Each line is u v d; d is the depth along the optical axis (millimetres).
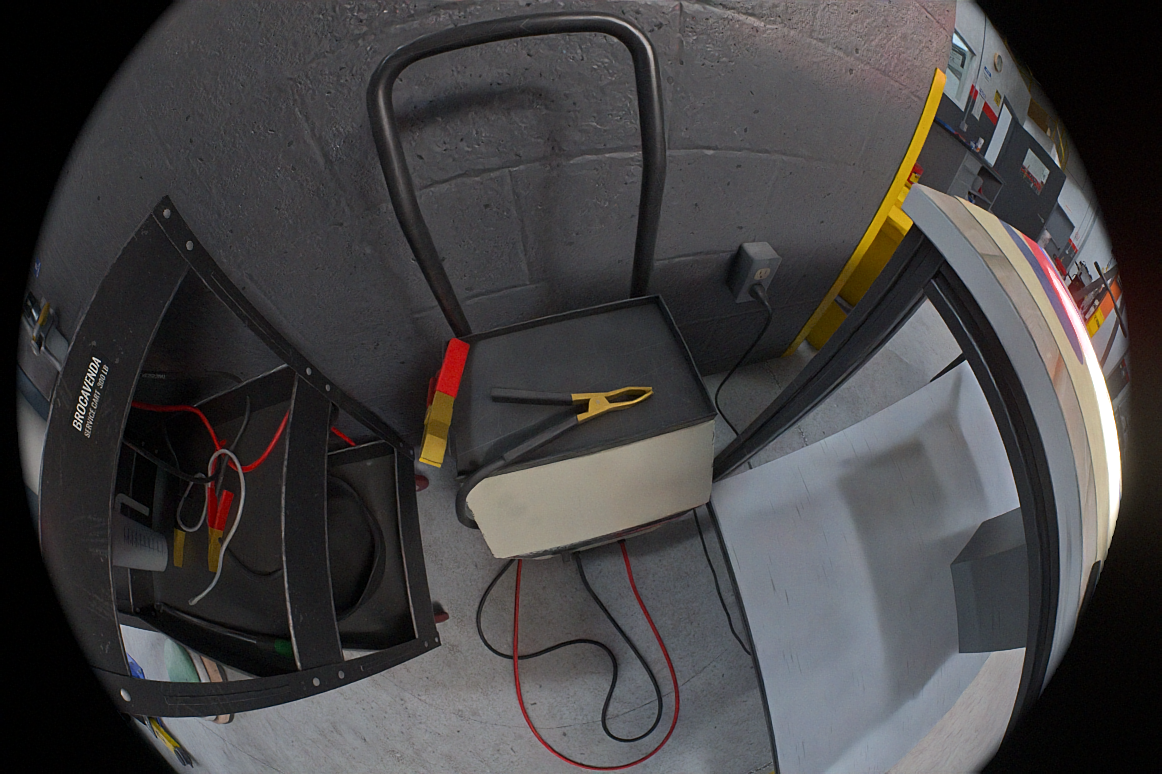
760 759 444
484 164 337
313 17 112
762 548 556
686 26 215
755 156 382
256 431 446
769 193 445
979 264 88
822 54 218
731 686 583
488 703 596
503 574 763
